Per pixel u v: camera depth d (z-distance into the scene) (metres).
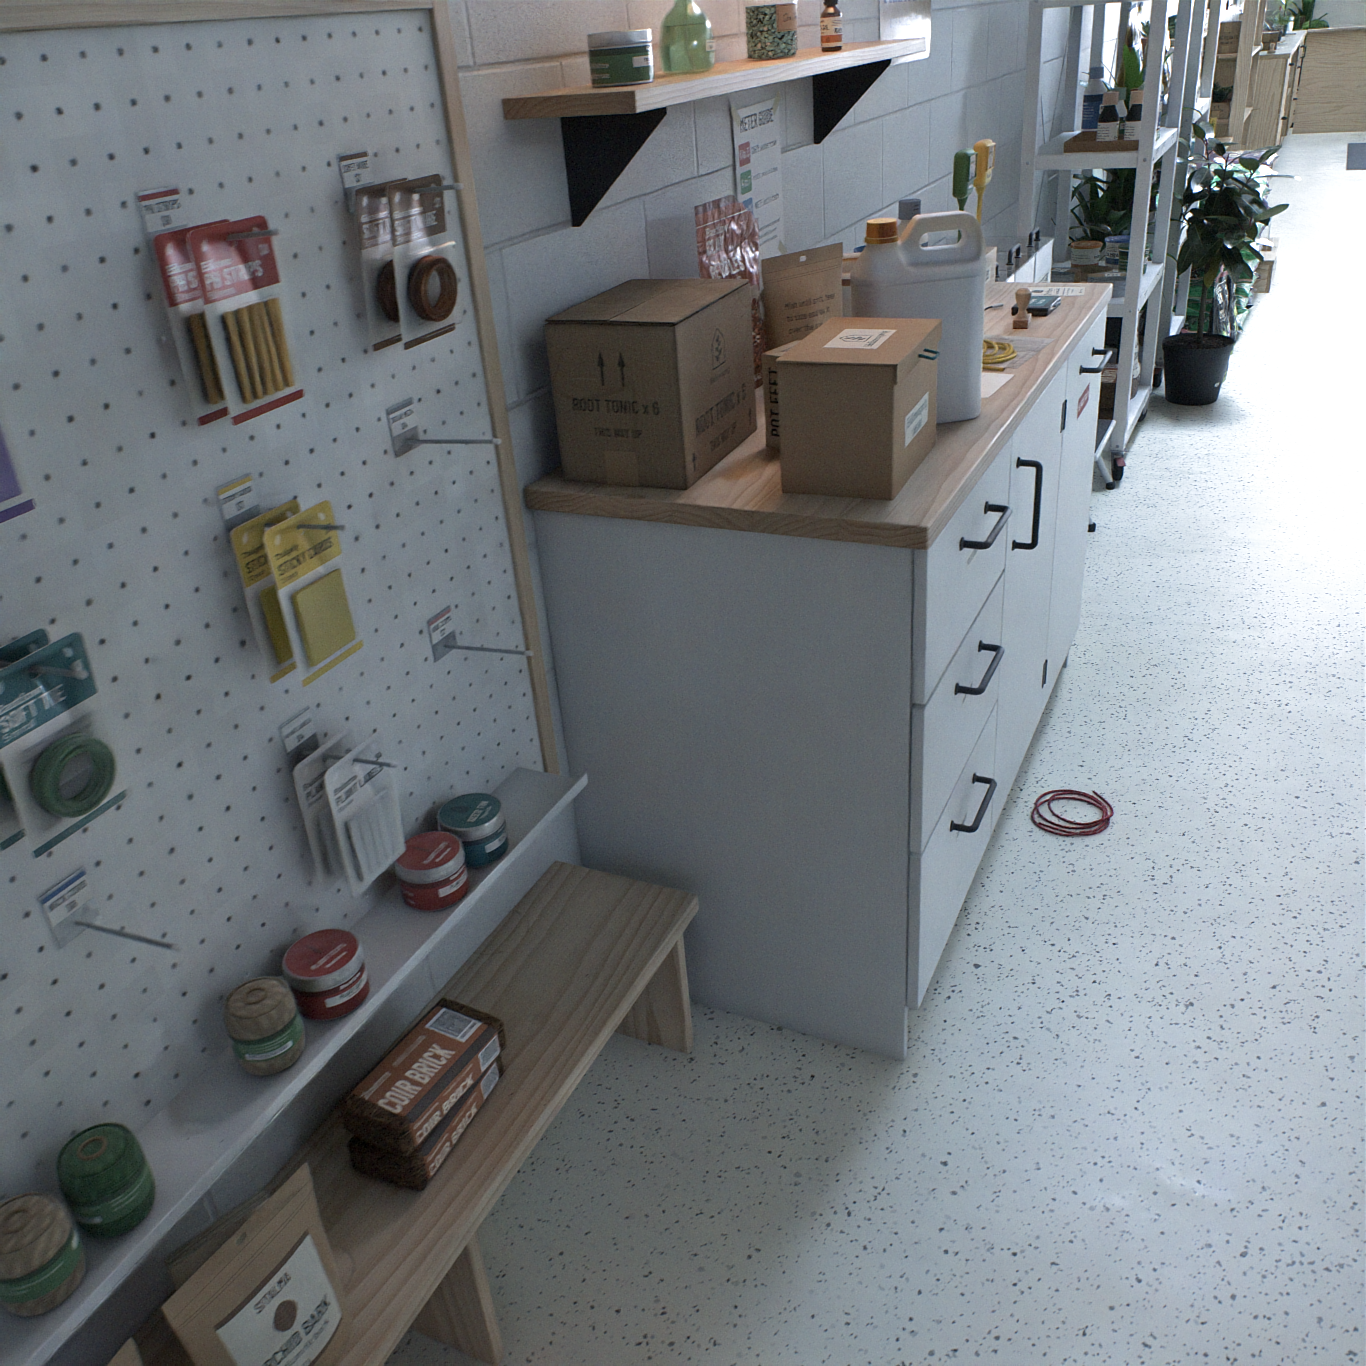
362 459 1.357
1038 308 2.340
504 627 1.664
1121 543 3.597
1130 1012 1.963
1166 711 2.757
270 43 1.156
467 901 1.468
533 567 1.757
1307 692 2.782
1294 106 11.827
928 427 1.671
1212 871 2.255
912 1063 1.905
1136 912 2.172
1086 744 2.663
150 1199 1.110
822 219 2.586
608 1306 1.583
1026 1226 1.639
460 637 1.575
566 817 1.955
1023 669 2.270
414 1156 1.383
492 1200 1.407
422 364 1.427
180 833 1.198
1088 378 2.474
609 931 1.776
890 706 1.619
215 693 1.212
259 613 1.205
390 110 1.319
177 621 1.156
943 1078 1.874
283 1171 1.441
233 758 1.247
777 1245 1.643
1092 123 4.118
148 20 1.026
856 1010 1.902
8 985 1.049
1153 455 4.236
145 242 1.064
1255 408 4.602
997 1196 1.683
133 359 1.070
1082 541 2.749
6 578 0.992
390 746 1.477
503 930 1.797
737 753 1.769
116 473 1.072
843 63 2.045
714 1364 1.504
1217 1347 1.475
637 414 1.612
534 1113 1.489
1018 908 2.206
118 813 1.127
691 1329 1.547
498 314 1.592
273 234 1.030
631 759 1.866
